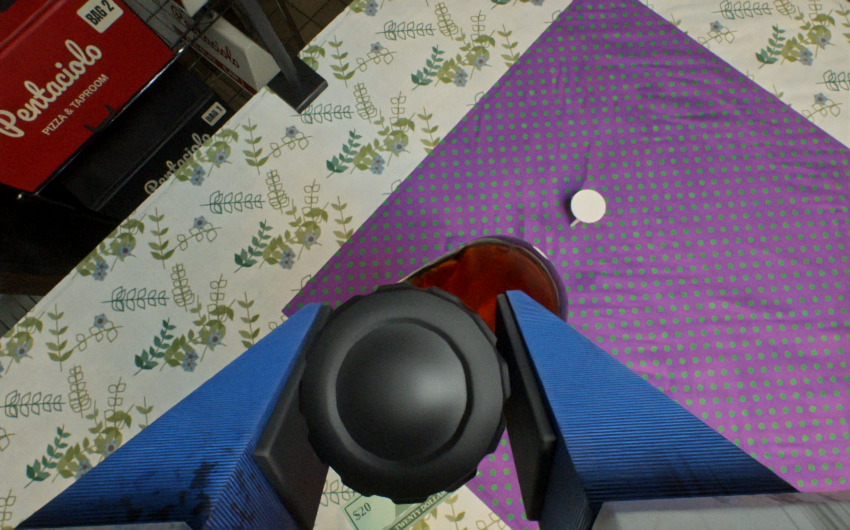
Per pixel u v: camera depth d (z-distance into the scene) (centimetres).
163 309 40.9
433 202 42.5
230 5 89.5
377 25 46.4
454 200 42.5
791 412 38.5
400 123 44.2
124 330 40.6
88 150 95.8
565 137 43.7
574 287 40.8
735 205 42.1
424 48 45.8
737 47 45.4
